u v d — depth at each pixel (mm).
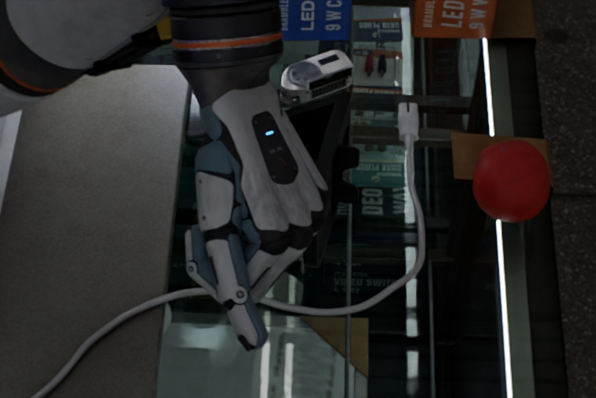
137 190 1035
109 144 1062
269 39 725
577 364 2073
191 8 715
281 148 745
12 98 874
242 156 720
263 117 741
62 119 1078
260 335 713
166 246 1003
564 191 2285
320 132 1036
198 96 728
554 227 2237
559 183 2295
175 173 1046
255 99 740
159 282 983
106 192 1033
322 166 967
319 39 1161
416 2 1135
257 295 757
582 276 2176
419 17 1149
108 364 939
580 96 2421
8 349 944
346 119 1009
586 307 2139
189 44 720
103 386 928
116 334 954
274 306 988
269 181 726
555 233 2229
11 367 935
